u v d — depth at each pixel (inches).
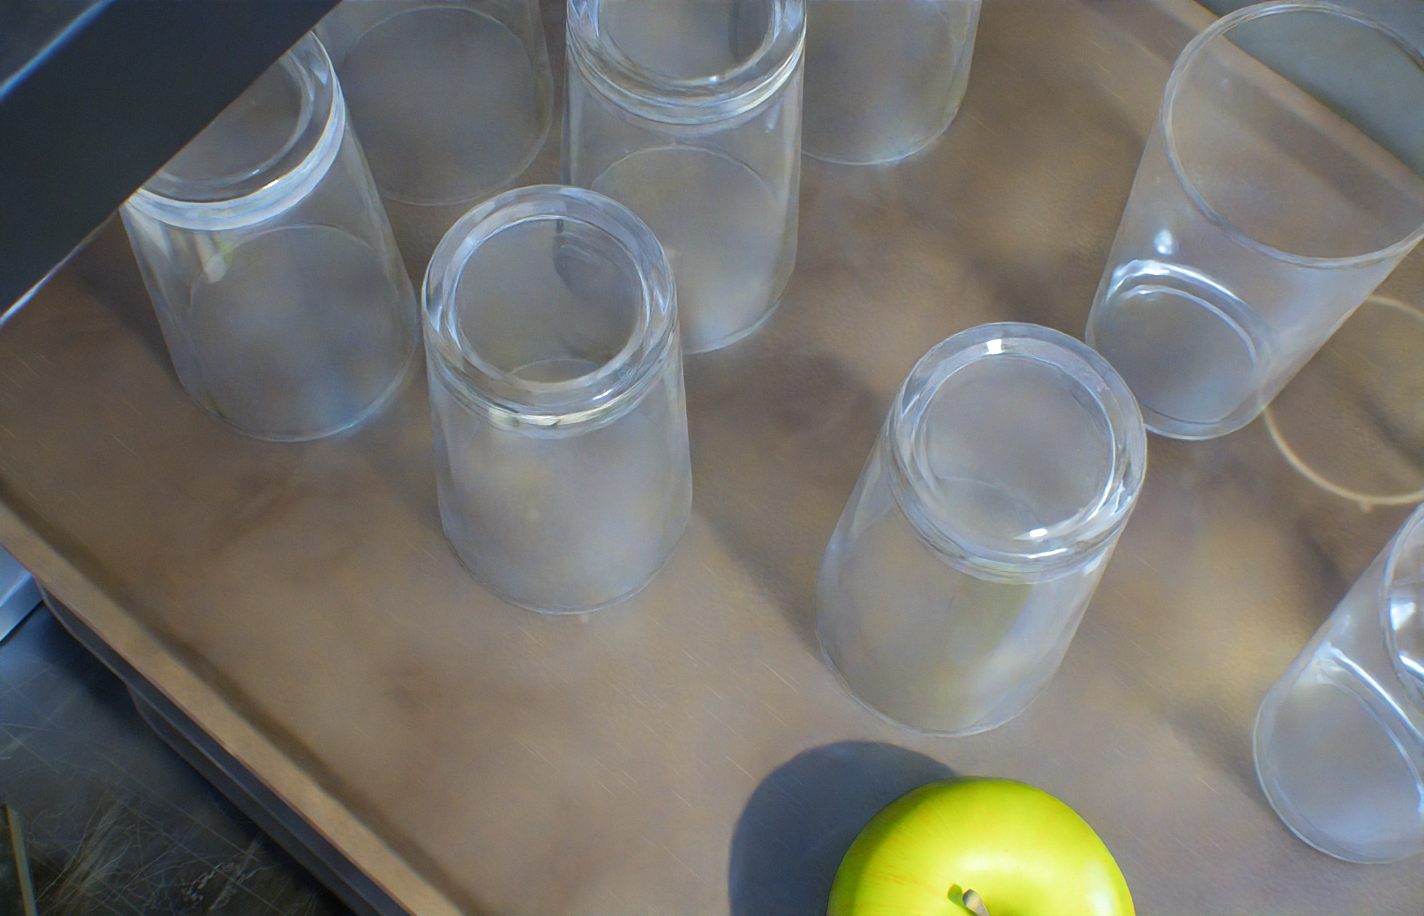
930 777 19.24
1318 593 20.04
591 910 18.69
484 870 18.79
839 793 19.16
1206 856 19.05
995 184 21.61
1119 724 19.49
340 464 20.21
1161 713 19.54
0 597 28.43
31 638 29.20
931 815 16.70
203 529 19.92
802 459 20.39
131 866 28.06
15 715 28.79
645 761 19.21
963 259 21.27
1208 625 19.88
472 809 18.99
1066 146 21.81
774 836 18.99
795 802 19.11
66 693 28.93
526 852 18.86
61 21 8.01
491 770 19.13
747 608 19.80
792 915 18.73
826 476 20.33
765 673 19.56
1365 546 20.23
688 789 19.13
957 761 19.31
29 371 20.47
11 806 28.31
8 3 8.03
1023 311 21.07
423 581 19.79
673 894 18.76
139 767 28.57
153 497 20.02
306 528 19.96
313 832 22.98
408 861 18.34
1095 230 21.44
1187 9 21.89
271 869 28.11
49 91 8.11
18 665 29.05
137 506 19.98
